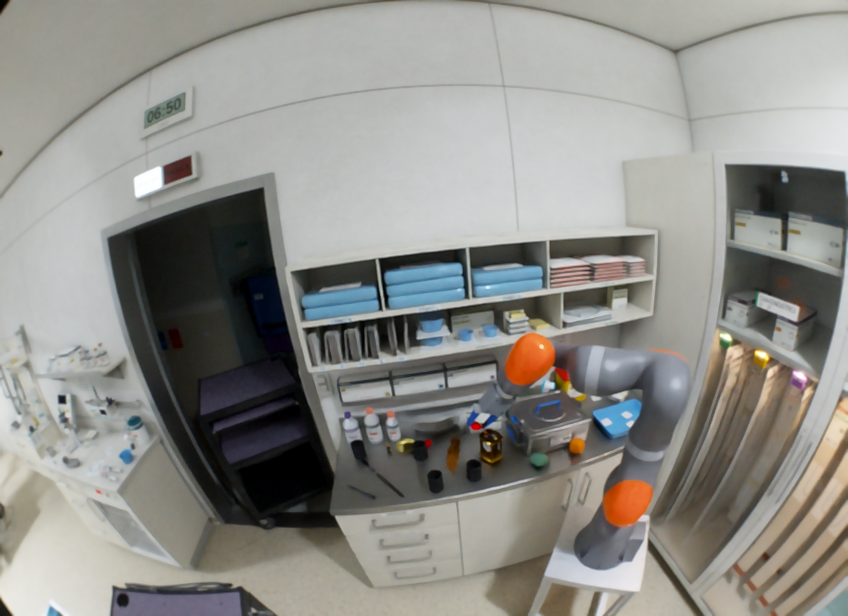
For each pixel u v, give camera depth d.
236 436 1.824
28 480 1.051
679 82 1.276
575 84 1.243
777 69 0.566
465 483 1.158
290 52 1.038
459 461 1.287
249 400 1.590
